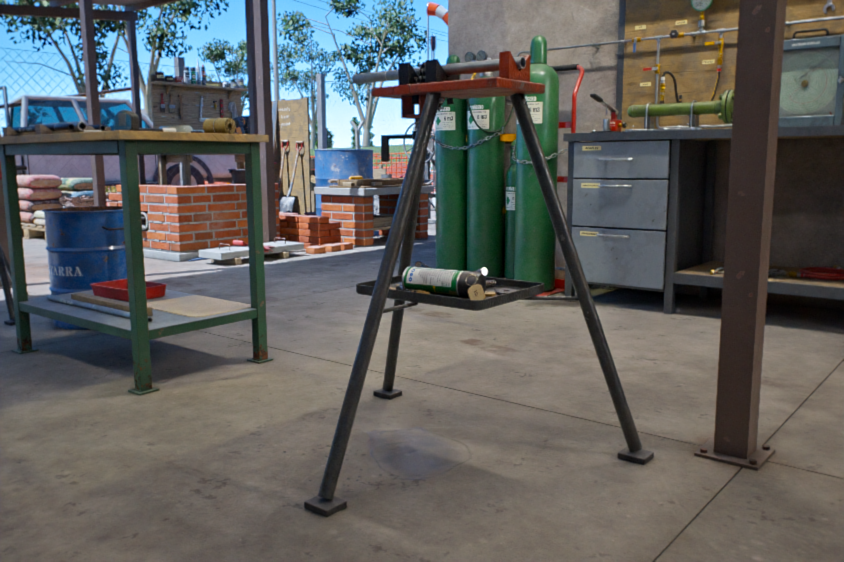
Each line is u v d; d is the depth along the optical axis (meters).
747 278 1.767
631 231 3.626
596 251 3.754
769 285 3.280
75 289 3.267
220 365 2.712
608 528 1.499
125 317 2.566
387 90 1.805
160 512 1.577
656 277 3.576
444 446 1.933
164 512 1.577
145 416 2.173
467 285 1.747
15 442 1.977
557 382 2.485
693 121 3.537
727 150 3.867
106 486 1.705
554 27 4.386
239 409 2.229
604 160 3.621
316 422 2.115
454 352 2.880
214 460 1.850
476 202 4.592
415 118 1.828
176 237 5.543
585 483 1.708
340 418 1.607
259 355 2.748
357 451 1.902
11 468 1.809
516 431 2.037
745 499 1.625
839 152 3.552
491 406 2.245
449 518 1.544
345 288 4.340
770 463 1.816
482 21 4.686
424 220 7.008
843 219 3.577
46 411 2.221
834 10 3.466
